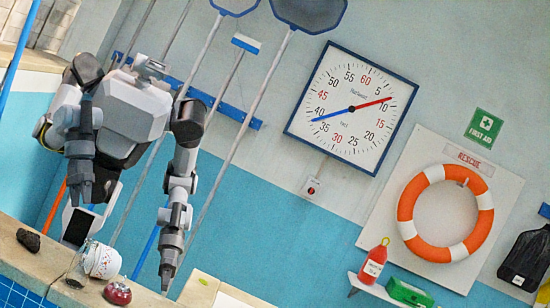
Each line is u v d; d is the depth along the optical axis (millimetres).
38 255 1556
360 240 3343
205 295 1895
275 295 3387
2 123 2329
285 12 3057
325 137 3270
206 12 3276
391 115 3260
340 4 3028
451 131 3317
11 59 2157
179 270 3380
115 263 1600
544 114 3307
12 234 1594
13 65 2141
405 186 3258
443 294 3384
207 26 3282
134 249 3373
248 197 3348
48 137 1689
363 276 3206
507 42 3279
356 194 3344
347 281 3380
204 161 3335
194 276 2019
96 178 2001
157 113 1910
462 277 3357
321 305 3391
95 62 1908
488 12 3268
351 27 3279
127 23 3282
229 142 3327
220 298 1935
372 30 3279
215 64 3297
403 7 3269
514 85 3296
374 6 3270
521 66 3288
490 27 3274
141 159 3336
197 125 1971
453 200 3325
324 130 3268
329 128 3267
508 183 3317
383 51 3287
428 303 3180
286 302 3390
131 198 3149
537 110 3306
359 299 3387
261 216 3355
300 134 3270
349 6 3271
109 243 3147
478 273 3356
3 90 2148
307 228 3359
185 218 1922
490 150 3323
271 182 3341
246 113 3237
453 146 3303
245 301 2017
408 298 3179
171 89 3307
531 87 3296
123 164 1974
